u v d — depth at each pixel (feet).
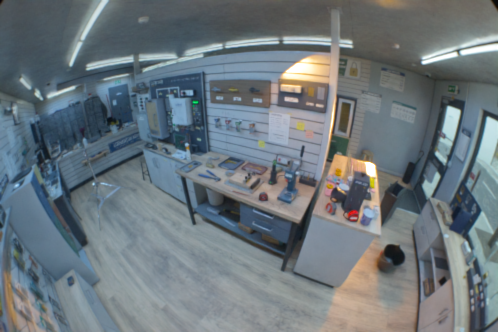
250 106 5.690
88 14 1.797
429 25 1.611
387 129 10.221
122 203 8.604
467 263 2.054
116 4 1.994
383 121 10.180
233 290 5.037
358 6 2.466
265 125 5.714
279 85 4.798
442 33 1.512
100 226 6.758
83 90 14.081
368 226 3.451
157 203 8.791
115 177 11.005
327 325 3.716
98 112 15.502
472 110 3.004
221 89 5.890
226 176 5.794
